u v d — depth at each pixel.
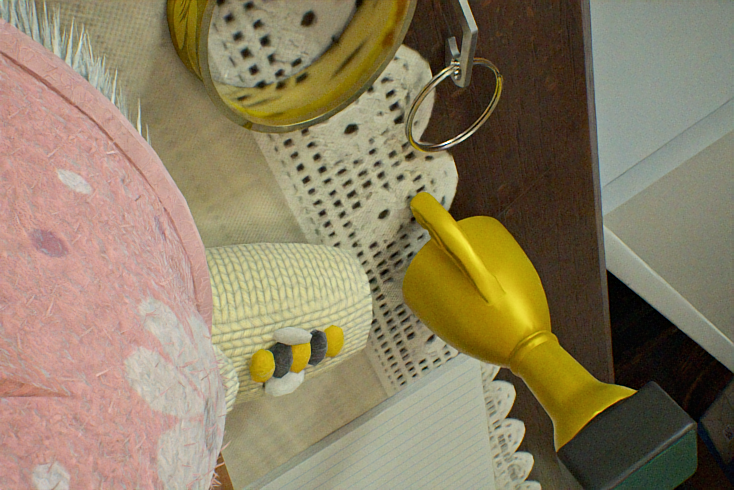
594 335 0.476
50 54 0.134
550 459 0.557
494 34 0.293
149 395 0.117
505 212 0.361
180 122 0.249
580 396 0.282
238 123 0.232
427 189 0.324
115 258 0.126
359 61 0.249
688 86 0.466
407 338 0.382
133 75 0.232
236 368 0.265
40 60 0.132
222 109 0.227
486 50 0.295
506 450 0.511
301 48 0.254
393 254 0.341
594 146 0.371
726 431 1.725
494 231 0.322
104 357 0.114
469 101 0.307
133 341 0.120
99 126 0.138
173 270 0.146
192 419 0.127
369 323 0.288
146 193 0.144
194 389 0.129
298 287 0.270
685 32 0.477
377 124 0.289
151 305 0.127
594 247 0.417
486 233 0.319
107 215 0.130
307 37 0.253
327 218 0.306
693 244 0.532
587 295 0.443
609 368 0.519
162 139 0.250
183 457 0.122
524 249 0.386
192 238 0.154
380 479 0.441
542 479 0.572
